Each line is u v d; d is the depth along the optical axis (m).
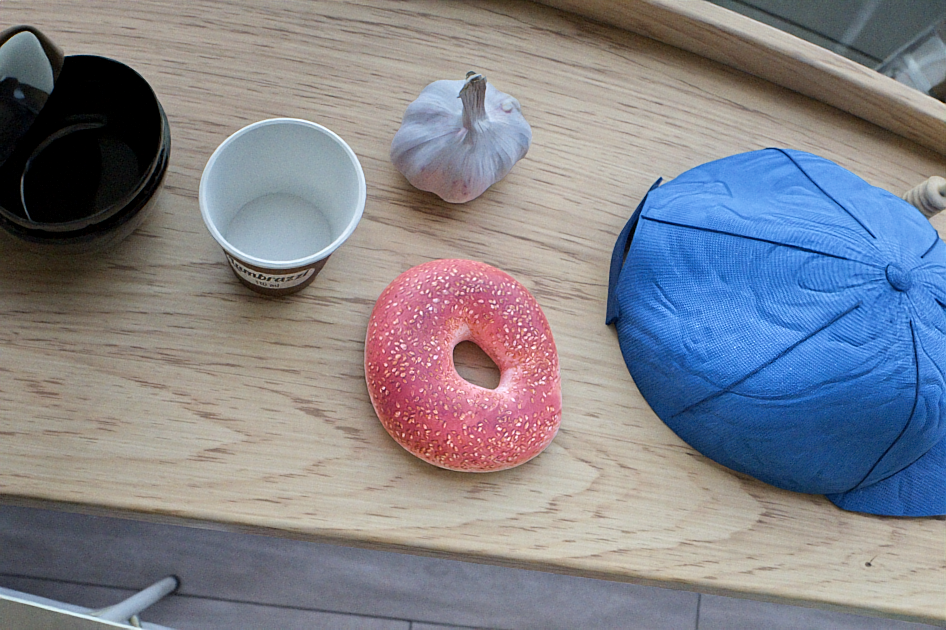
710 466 0.452
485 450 0.381
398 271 0.384
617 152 0.431
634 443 0.434
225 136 0.347
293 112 0.360
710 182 0.422
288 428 0.364
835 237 0.397
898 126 0.501
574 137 0.421
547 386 0.395
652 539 0.438
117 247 0.328
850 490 0.472
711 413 0.419
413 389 0.362
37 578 1.099
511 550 0.408
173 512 0.343
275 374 0.361
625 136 0.433
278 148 0.320
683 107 0.448
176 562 1.192
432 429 0.369
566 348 0.420
